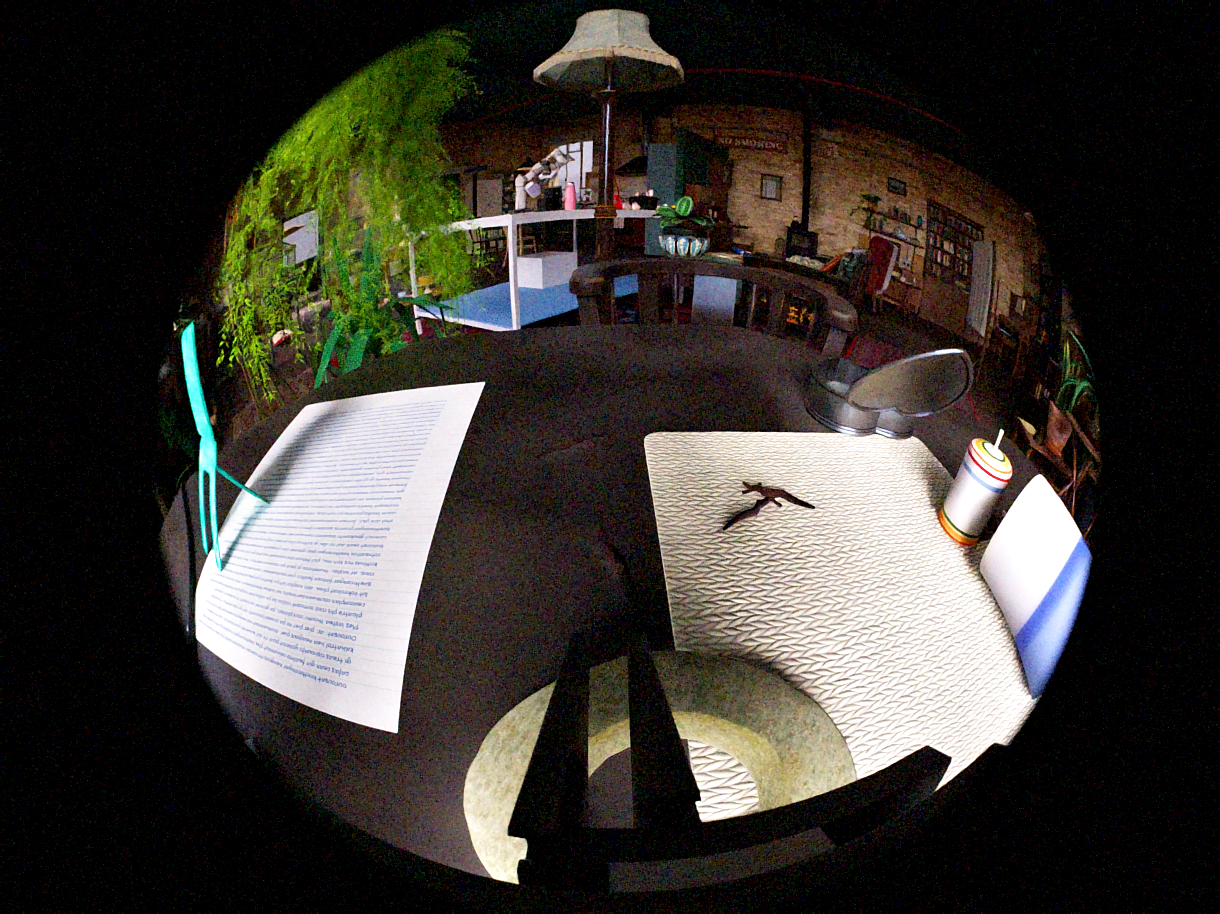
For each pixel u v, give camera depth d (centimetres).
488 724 11.8
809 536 19.8
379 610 15.2
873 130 381.6
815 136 459.7
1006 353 395.0
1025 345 316.4
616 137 680.5
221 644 9.7
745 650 14.6
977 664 11.4
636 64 102.3
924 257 455.9
